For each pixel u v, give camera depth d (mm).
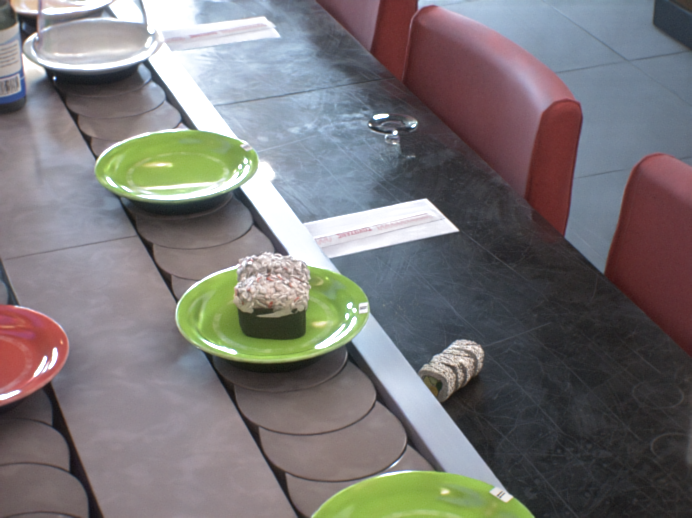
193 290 1298
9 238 1436
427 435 1165
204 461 1142
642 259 2087
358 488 1069
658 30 4750
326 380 1239
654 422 1750
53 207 1487
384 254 2085
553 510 1620
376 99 2518
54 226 1454
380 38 2724
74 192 1513
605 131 4144
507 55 2390
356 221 2164
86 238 1434
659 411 1768
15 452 1162
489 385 1818
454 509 1065
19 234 1442
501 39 2436
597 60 4558
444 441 1158
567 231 3677
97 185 1525
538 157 2252
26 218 1469
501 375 1835
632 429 1740
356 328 1244
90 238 1434
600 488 1650
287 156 2345
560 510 1620
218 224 1462
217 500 1103
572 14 4876
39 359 1232
